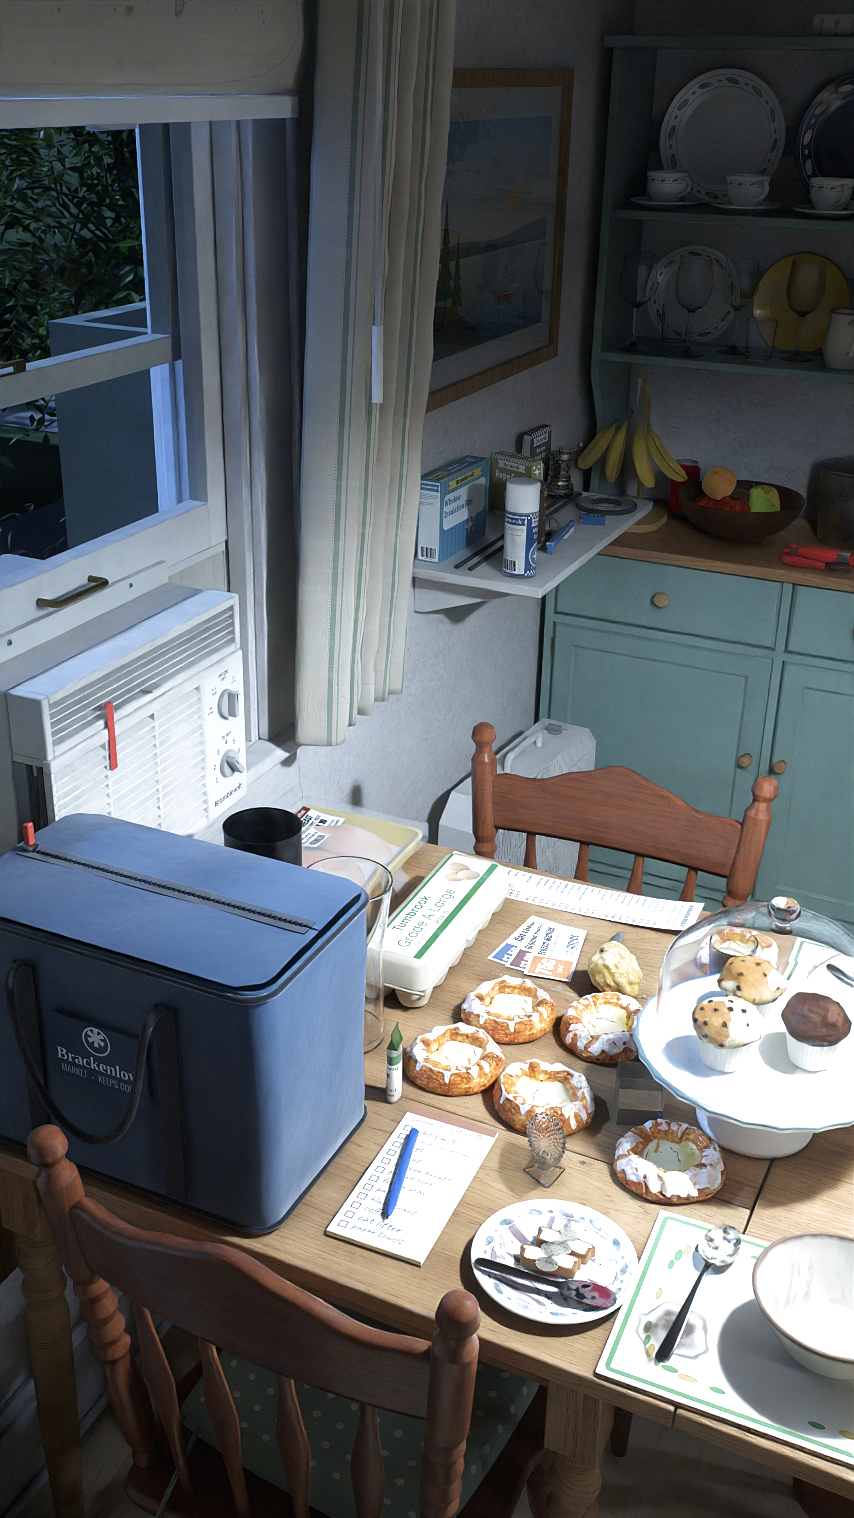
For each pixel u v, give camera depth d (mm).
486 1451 1578
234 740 2017
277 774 2316
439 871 2026
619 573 3202
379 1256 1467
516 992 1852
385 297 2037
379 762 2709
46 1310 1772
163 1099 1457
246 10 1704
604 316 3171
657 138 3191
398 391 2144
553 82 2761
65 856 1571
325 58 1821
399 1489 1527
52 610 1803
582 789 2221
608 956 1851
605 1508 2066
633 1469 2124
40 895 1497
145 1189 1532
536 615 3339
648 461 3207
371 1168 1574
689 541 3195
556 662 3352
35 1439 2063
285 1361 1314
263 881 1536
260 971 1385
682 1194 1536
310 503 2064
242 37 1708
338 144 1860
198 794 1962
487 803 2265
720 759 3273
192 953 1410
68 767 1701
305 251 2114
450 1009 1852
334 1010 1513
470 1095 1698
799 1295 1400
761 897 3353
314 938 1458
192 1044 1414
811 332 3194
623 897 2104
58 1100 1536
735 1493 2092
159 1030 1421
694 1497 2085
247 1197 1470
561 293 3074
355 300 1939
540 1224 1502
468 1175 1567
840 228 2898
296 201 2011
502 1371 1669
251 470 2092
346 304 1943
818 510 3200
